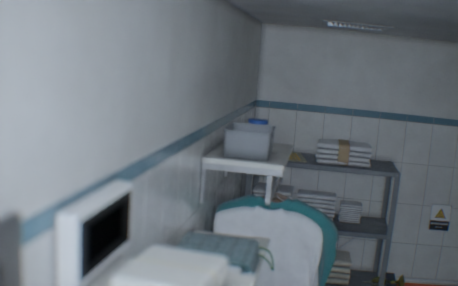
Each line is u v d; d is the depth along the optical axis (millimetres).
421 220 4104
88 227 1140
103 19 1229
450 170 4022
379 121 4074
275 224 2580
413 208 4104
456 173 4016
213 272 1240
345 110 4106
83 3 1114
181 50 1934
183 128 2076
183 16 1911
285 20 3610
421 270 4147
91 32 1173
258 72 4181
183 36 1941
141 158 1619
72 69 1103
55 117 1050
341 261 3894
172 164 1972
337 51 4063
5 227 864
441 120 3991
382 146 4091
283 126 4199
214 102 2616
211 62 2458
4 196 885
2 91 851
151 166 1720
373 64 4030
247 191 3831
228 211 2635
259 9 2957
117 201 1304
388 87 4031
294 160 3828
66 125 1103
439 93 3969
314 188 4215
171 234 2046
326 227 2771
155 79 1671
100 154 1299
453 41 3787
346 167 3729
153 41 1612
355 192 4166
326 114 4134
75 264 1094
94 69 1214
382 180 4120
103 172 1328
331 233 2788
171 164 1958
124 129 1447
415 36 3793
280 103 4181
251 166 2417
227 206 2839
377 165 3888
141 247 1687
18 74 895
